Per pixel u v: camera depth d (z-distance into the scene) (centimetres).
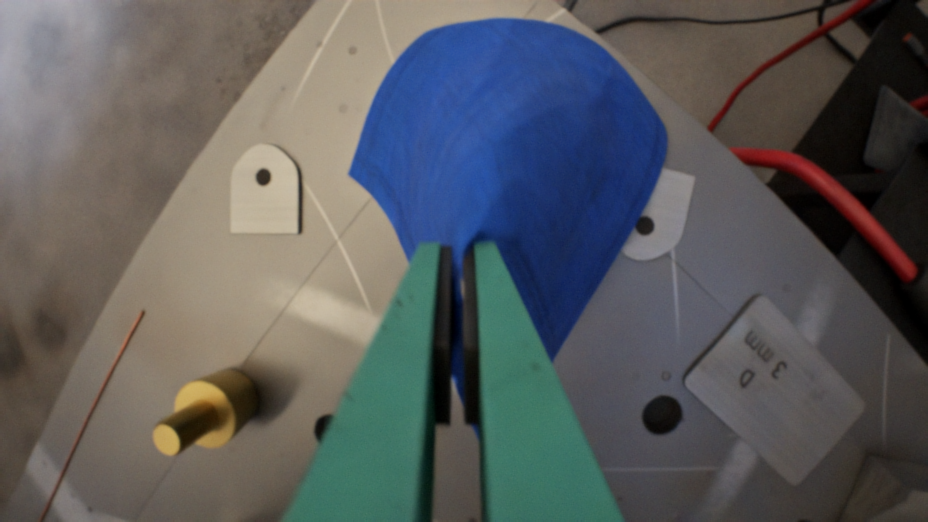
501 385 6.2
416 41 22.2
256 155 24.2
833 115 85.5
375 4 23.5
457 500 25.2
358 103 23.9
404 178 19.2
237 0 110.1
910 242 28.8
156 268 25.5
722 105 103.8
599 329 23.9
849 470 23.4
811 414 23.0
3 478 128.7
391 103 21.9
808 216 87.6
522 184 11.5
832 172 86.5
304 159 24.4
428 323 7.5
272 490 26.0
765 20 83.8
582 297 19.6
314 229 24.6
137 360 26.1
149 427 26.4
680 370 23.8
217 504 26.4
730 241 23.1
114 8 112.8
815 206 71.2
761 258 23.0
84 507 27.5
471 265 9.5
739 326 23.0
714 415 23.8
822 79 101.1
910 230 28.8
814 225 87.6
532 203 11.6
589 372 24.1
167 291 25.6
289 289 25.0
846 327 22.9
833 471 23.5
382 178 22.1
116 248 117.7
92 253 118.5
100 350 26.3
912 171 28.4
